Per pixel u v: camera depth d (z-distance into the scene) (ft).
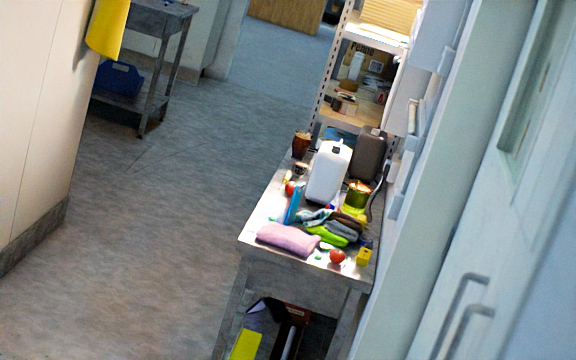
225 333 10.764
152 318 13.410
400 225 9.530
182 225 17.053
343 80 16.981
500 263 6.301
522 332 3.191
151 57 27.136
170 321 13.494
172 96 25.350
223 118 24.766
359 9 17.429
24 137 12.315
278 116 26.705
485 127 8.606
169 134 22.026
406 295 9.161
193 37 26.591
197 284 14.933
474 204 8.280
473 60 8.454
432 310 8.660
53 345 11.854
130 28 20.410
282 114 27.063
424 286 9.110
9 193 12.418
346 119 14.821
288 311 12.909
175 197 18.278
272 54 35.413
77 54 13.445
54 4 11.733
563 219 3.147
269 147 23.482
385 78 19.425
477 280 6.497
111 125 21.354
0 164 11.704
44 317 12.448
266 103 27.747
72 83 13.680
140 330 12.969
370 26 15.058
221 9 27.003
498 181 7.432
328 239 11.004
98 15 13.232
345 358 10.802
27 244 13.852
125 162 19.297
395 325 9.263
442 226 8.921
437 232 8.944
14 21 10.571
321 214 11.310
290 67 34.040
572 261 2.862
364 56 19.379
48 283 13.396
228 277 15.541
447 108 8.608
